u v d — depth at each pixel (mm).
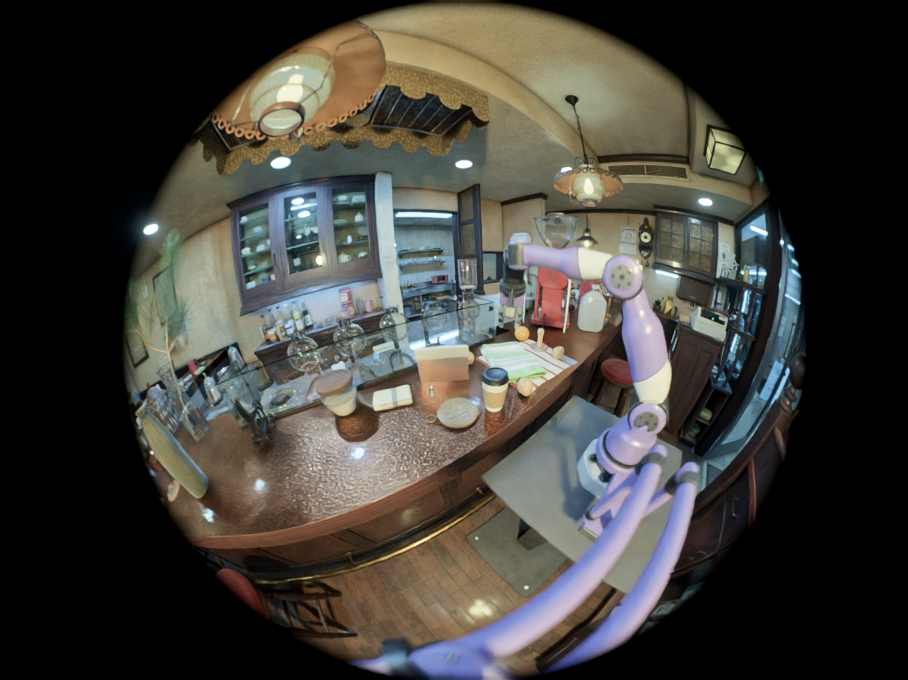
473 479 897
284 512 169
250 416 274
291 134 142
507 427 418
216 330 871
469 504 983
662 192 865
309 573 334
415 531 777
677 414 1008
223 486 131
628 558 113
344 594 299
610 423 436
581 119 629
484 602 377
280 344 1197
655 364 188
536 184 1618
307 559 362
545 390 518
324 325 1528
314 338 1409
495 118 614
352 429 404
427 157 1070
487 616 290
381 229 1396
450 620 271
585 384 1697
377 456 340
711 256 833
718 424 572
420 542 618
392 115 492
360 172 1086
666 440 1031
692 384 879
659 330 183
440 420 430
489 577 524
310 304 1508
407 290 4167
